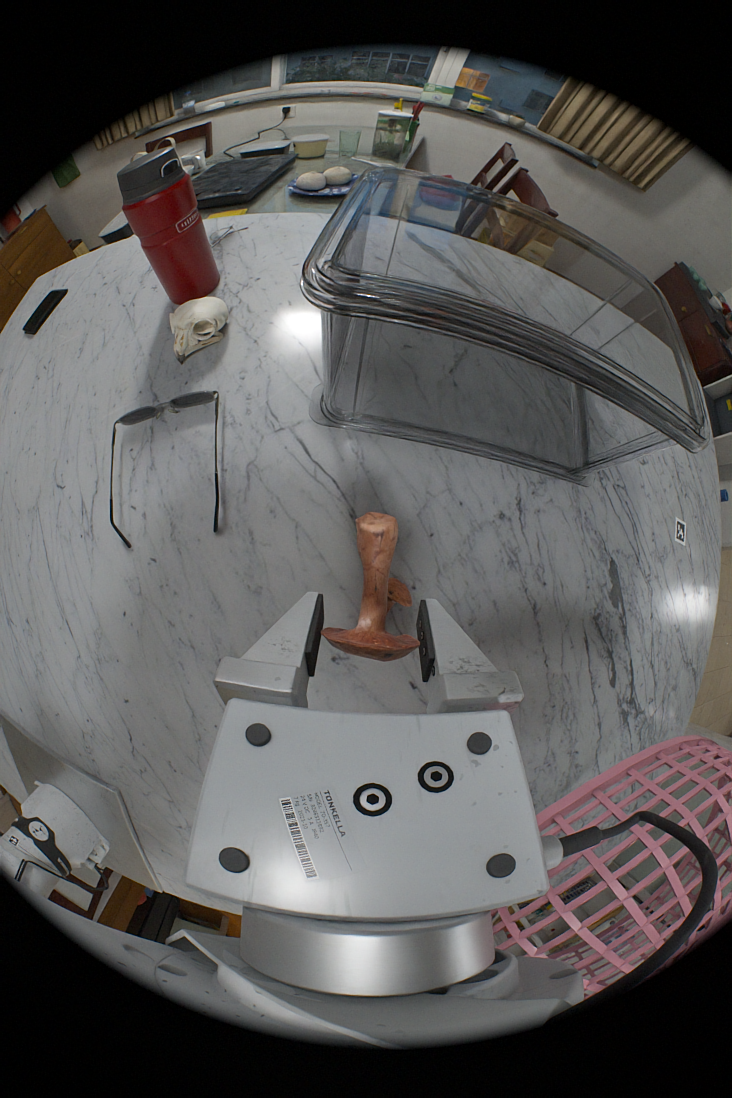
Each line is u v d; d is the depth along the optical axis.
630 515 0.373
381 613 0.120
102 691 0.255
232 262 0.297
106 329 0.264
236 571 0.293
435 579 0.323
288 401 0.307
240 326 0.299
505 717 0.073
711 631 0.417
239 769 0.054
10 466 0.230
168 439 0.284
